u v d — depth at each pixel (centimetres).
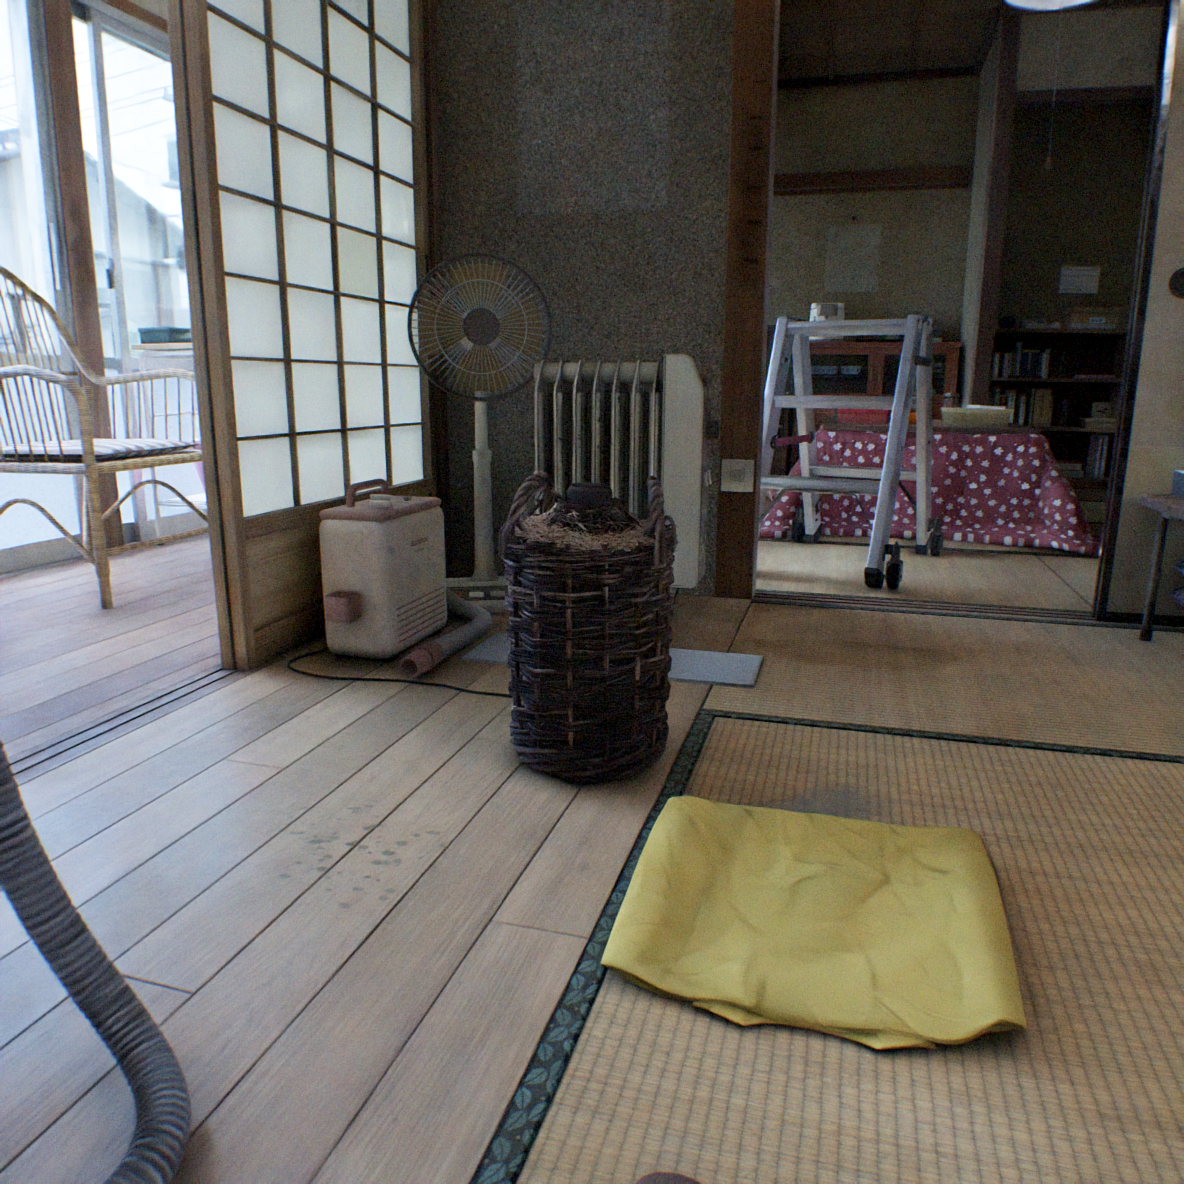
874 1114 67.2
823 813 116.1
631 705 123.1
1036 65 414.6
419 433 242.7
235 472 165.9
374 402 218.5
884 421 341.3
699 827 103.3
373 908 94.5
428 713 151.7
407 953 87.0
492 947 88.0
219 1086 69.6
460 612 210.0
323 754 134.4
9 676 169.1
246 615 172.1
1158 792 121.7
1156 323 195.7
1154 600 194.0
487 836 110.1
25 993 79.8
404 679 167.4
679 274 222.0
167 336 291.5
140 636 197.2
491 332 204.6
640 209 221.1
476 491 227.1
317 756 133.7
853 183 525.3
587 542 117.4
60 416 262.7
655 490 123.3
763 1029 76.7
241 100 162.9
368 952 87.0
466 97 227.0
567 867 103.0
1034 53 413.7
